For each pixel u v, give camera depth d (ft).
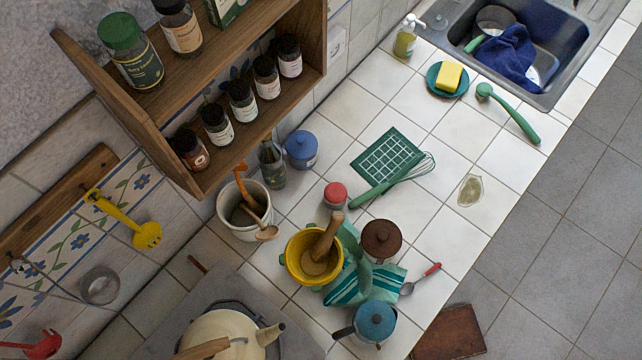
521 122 4.154
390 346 3.550
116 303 3.552
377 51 4.642
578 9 4.827
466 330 6.303
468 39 5.380
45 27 1.696
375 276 3.739
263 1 2.104
